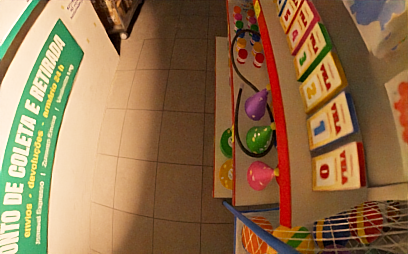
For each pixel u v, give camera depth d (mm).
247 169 556
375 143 218
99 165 958
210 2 1575
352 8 163
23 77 343
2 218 209
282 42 330
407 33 87
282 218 229
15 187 292
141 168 979
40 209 410
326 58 196
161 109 1122
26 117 374
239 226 566
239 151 576
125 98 1139
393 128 169
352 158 143
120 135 1042
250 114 608
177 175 981
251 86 657
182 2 1559
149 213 889
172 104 1139
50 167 521
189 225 883
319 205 215
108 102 1121
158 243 830
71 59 659
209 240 857
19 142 334
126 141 1031
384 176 182
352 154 144
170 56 1284
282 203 237
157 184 954
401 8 75
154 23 1427
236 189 531
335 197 219
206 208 923
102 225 822
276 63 306
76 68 717
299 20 267
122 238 813
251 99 589
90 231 792
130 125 1070
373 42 136
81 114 809
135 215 875
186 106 1139
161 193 937
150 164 992
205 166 1010
